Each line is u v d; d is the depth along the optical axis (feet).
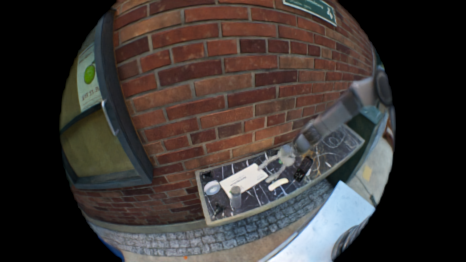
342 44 2.020
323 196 4.300
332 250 0.810
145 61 1.404
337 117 0.867
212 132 2.219
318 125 1.057
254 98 2.128
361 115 2.865
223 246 3.395
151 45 1.336
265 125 2.480
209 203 1.938
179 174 2.465
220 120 2.152
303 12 1.508
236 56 1.738
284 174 2.247
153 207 2.805
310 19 1.610
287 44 1.793
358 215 1.072
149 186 2.434
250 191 2.063
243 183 2.194
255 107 2.223
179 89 1.737
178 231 3.770
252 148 2.651
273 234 3.564
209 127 2.172
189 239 3.598
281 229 3.661
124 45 1.178
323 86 2.434
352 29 1.801
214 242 3.533
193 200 3.003
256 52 1.765
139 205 2.652
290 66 2.007
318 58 2.074
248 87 2.015
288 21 1.584
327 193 4.359
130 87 1.491
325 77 2.349
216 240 3.597
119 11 0.827
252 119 2.329
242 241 3.504
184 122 1.990
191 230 3.907
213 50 1.605
